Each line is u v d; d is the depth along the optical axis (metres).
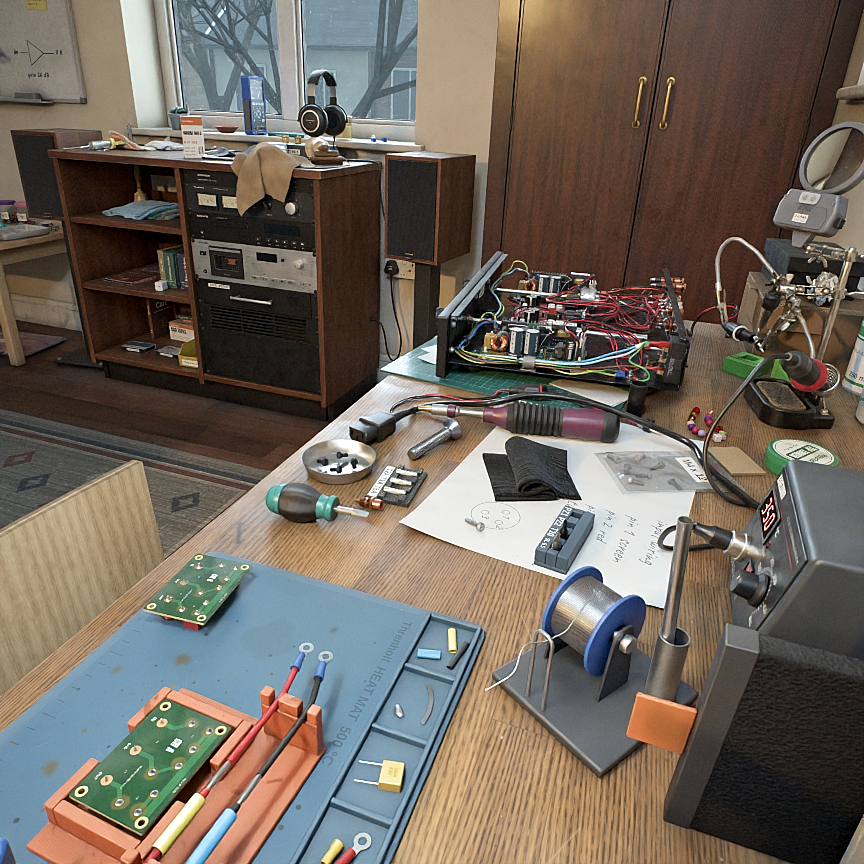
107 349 2.695
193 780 0.333
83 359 2.858
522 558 0.518
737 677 0.263
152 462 2.119
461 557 0.517
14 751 0.348
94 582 0.510
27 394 2.565
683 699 0.390
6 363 2.844
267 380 2.418
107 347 2.702
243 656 0.413
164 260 2.469
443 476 0.628
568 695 0.390
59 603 0.484
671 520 0.574
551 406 0.703
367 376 2.649
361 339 2.531
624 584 0.494
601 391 0.821
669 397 0.823
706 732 0.286
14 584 0.449
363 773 0.345
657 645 0.375
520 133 2.032
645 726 0.305
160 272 2.522
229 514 0.558
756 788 0.294
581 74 1.913
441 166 1.971
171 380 2.626
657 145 1.918
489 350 0.849
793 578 0.380
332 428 0.711
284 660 0.411
